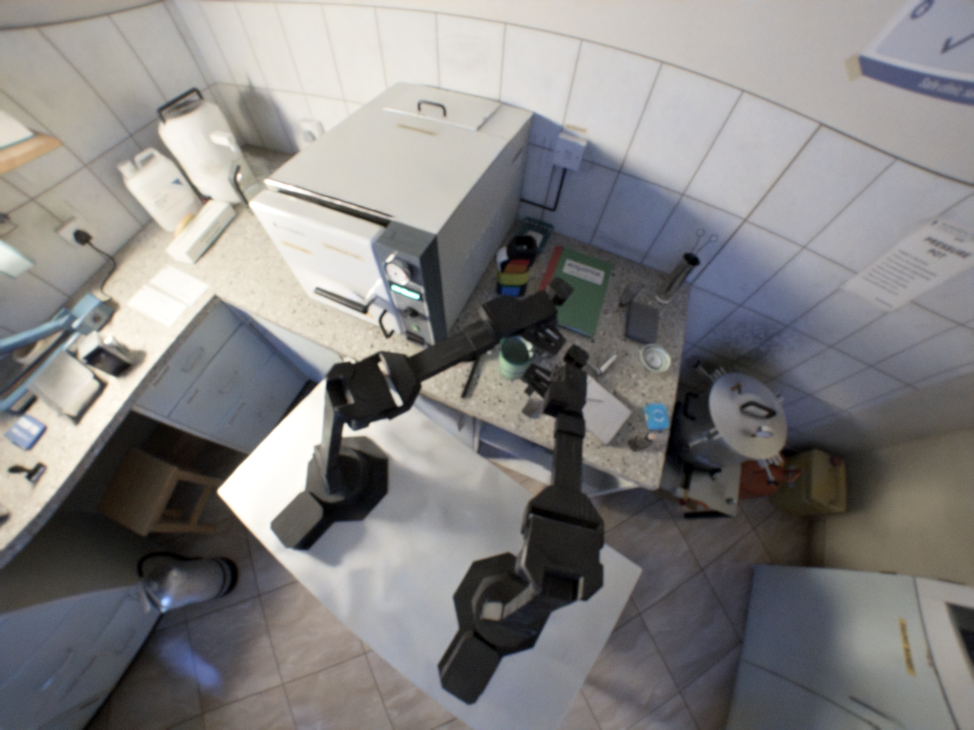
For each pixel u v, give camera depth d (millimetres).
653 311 1037
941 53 451
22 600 720
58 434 758
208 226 1077
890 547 1131
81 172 878
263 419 1499
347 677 1217
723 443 1060
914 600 769
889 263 738
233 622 1268
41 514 672
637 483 833
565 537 376
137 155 1016
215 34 964
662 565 1490
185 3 893
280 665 1210
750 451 1024
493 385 914
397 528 723
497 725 555
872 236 714
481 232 873
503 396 901
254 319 1155
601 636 639
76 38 756
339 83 1005
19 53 695
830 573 1049
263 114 1231
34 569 814
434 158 734
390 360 487
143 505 1077
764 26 522
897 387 1028
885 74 492
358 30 832
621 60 685
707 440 1090
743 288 1043
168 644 1186
